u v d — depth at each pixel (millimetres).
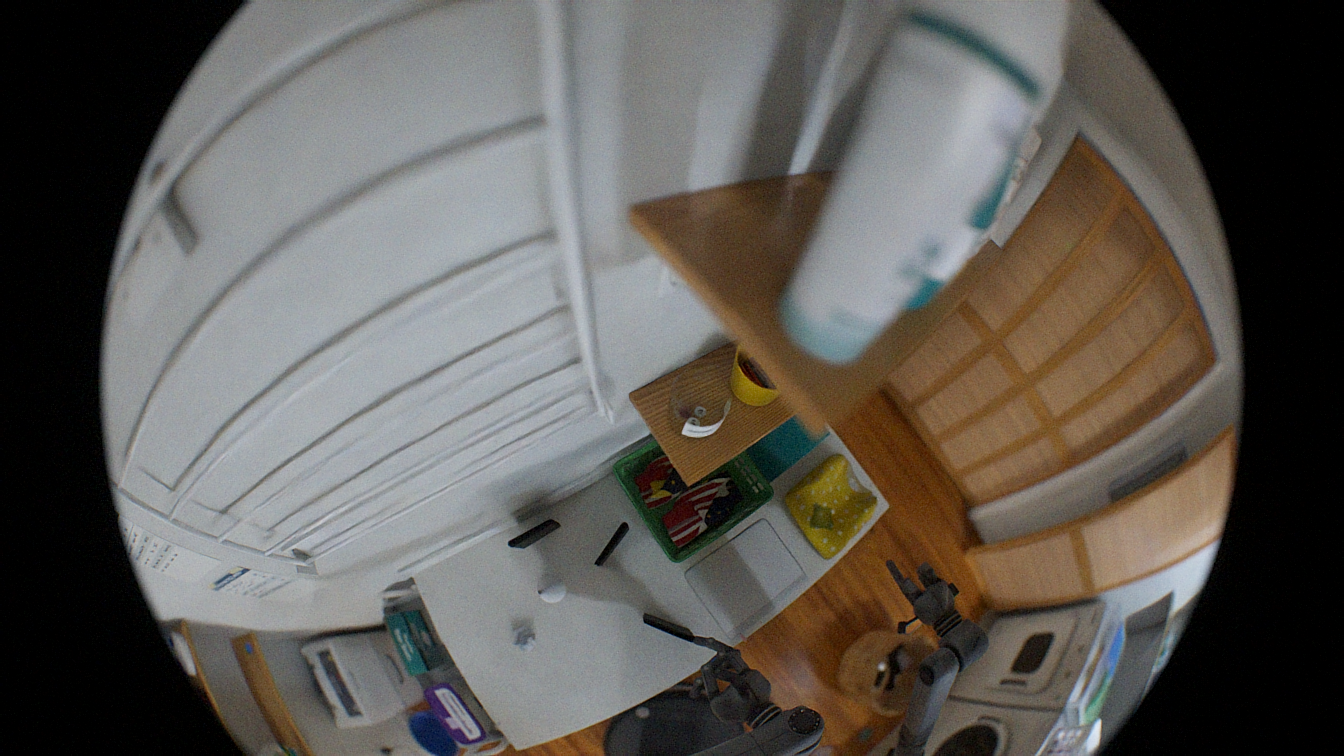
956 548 1583
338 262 141
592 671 576
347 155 101
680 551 726
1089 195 520
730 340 611
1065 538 842
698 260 230
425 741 677
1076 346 837
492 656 556
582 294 256
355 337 186
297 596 355
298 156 78
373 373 220
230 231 65
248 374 123
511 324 286
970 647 325
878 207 115
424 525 485
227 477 133
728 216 262
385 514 351
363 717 463
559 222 233
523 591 652
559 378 399
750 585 709
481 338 276
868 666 1066
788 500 791
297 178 86
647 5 122
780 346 200
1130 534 431
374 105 92
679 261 232
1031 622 928
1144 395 490
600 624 638
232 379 111
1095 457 802
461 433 362
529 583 664
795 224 269
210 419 100
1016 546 1152
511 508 664
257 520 189
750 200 280
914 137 85
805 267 173
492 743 878
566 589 669
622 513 774
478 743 448
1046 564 938
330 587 429
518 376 350
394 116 105
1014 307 1111
